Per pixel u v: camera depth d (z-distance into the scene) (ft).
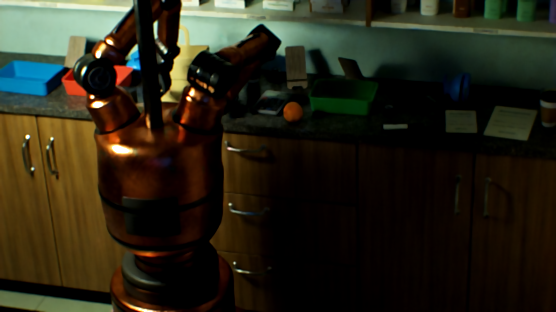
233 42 13.659
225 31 13.617
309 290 13.365
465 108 12.591
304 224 12.948
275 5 12.692
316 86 12.877
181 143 10.834
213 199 11.226
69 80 13.383
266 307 13.648
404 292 13.032
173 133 10.965
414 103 12.616
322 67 13.509
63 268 14.187
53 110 13.024
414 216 12.524
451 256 12.643
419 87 13.115
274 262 13.306
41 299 14.637
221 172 11.395
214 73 10.829
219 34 13.657
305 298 13.435
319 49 13.409
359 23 12.353
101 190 11.195
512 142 11.850
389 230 12.692
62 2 13.217
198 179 10.959
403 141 12.050
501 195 12.124
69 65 13.784
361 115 12.545
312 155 12.495
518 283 12.582
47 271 14.280
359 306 13.288
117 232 11.252
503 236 12.352
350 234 12.851
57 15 14.113
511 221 12.240
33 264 14.286
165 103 11.565
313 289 13.344
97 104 11.059
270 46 11.735
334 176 12.548
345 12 12.570
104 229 13.728
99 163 11.094
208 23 13.626
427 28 12.177
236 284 13.602
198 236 11.245
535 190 11.991
